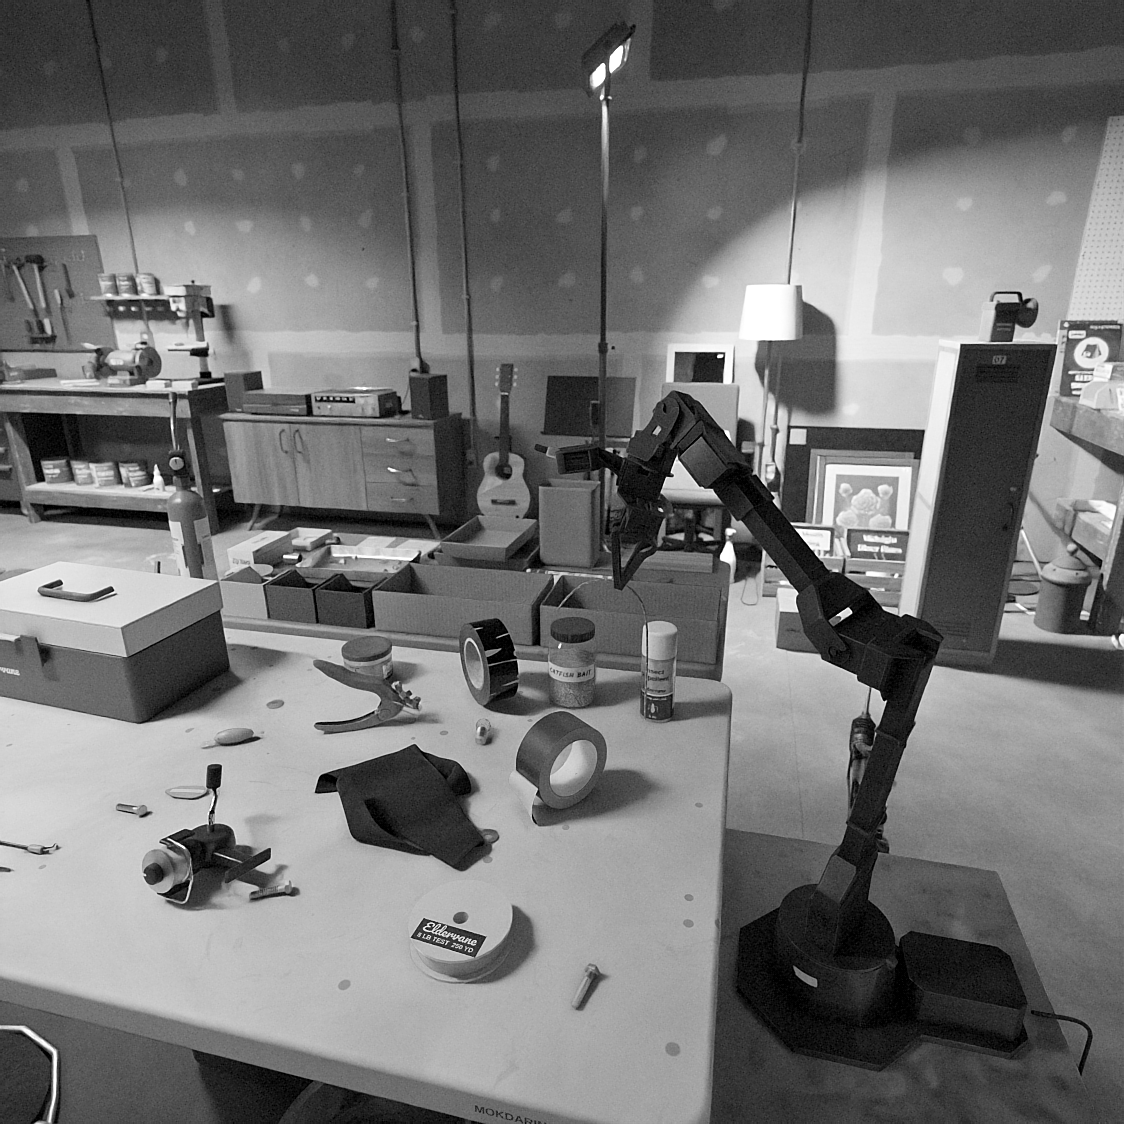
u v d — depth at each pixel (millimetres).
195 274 4653
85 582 1255
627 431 3848
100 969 717
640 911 782
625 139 3845
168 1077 1364
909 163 3590
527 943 744
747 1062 762
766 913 948
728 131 3725
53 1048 1401
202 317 4549
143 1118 1295
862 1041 774
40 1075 1353
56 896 806
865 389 3958
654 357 4161
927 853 1910
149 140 4445
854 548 3643
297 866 847
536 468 4534
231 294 4639
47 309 4959
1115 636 3145
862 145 3612
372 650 1245
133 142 4472
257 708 1181
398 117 4058
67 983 703
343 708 1180
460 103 3975
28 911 786
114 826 914
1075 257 3555
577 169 3944
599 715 1156
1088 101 3357
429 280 4319
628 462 814
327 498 4414
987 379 2554
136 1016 684
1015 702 2629
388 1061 629
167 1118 1295
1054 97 3381
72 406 4454
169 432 5071
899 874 1012
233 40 4146
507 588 1551
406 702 1141
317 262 4442
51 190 4700
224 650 1287
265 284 4565
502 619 1387
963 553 2757
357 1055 635
